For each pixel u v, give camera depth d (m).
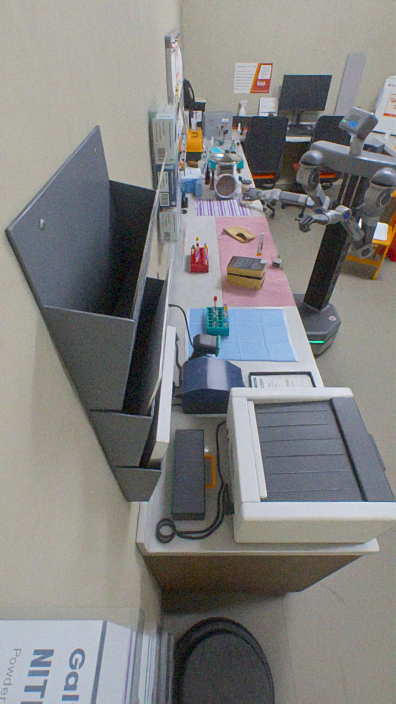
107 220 0.500
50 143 0.314
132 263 0.619
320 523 0.712
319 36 3.472
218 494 0.924
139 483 0.591
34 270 0.273
